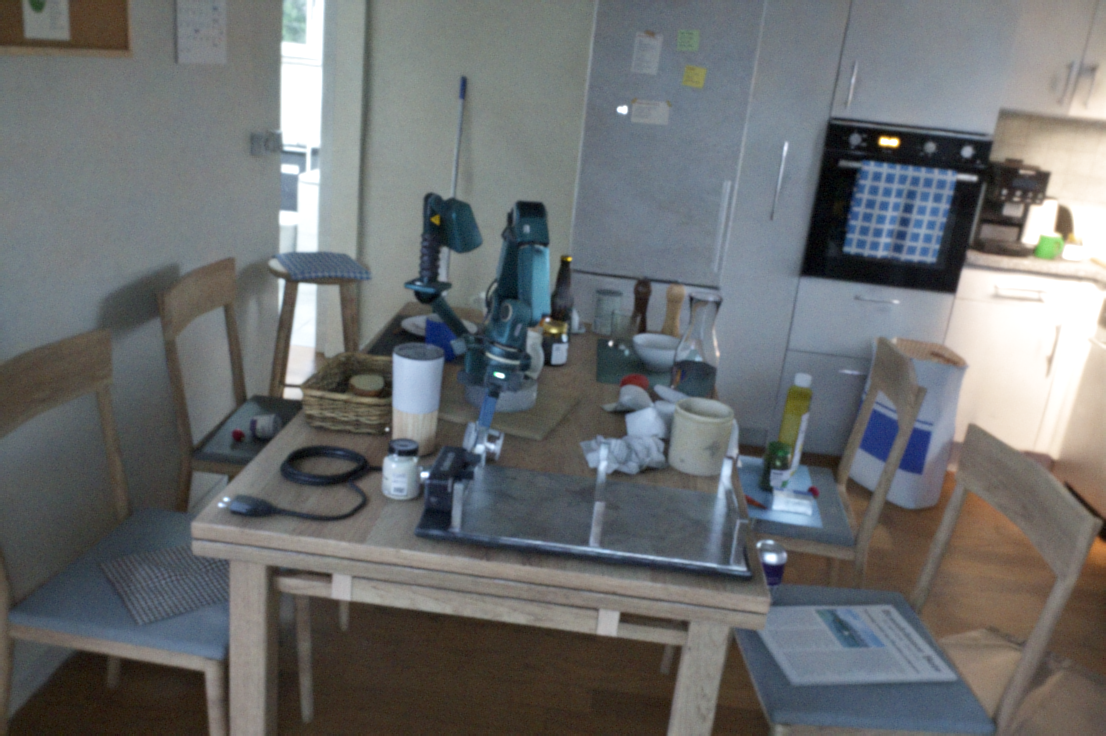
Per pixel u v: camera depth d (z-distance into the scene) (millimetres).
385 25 4087
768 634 1775
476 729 2134
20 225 1867
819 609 1879
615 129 3484
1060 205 3962
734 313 3750
